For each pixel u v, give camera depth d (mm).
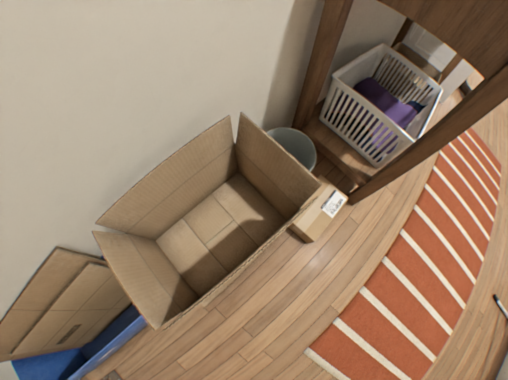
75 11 97
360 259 686
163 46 203
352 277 664
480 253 677
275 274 667
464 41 161
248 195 535
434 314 596
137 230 385
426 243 700
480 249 684
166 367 535
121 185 329
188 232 499
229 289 646
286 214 478
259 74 393
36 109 130
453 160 850
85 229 316
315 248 698
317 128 660
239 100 418
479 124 993
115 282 450
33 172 166
